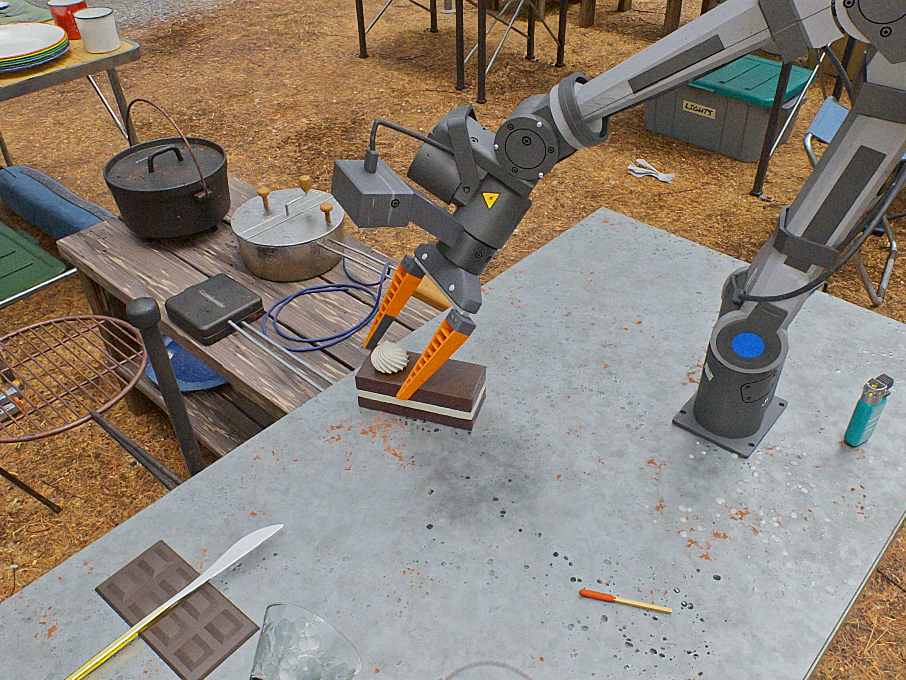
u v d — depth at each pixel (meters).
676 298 0.942
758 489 0.715
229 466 0.749
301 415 0.801
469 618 0.620
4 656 0.603
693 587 0.638
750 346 0.677
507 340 0.887
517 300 0.946
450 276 0.737
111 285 1.533
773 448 0.753
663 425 0.779
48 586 0.651
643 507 0.701
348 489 0.724
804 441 0.759
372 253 1.588
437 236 0.712
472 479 0.731
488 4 4.308
